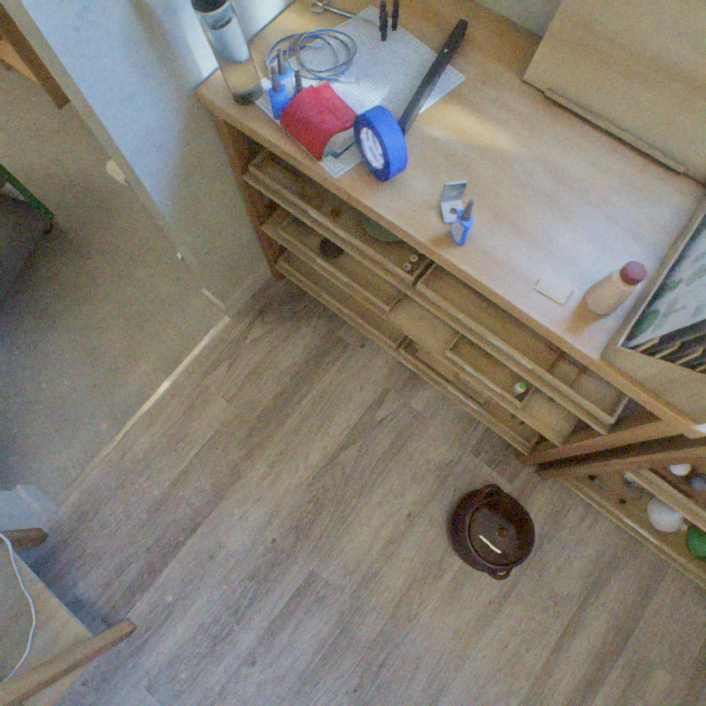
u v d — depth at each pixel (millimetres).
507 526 1270
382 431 1634
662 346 683
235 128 1078
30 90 2110
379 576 1499
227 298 1676
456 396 1531
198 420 1656
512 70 964
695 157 856
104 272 1831
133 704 1405
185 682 1420
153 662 1438
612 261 833
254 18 996
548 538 1522
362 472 1595
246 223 1474
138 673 1429
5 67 2130
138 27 804
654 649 1421
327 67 971
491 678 1409
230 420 1654
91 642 1243
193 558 1525
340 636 1451
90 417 1665
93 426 1656
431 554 1516
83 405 1678
